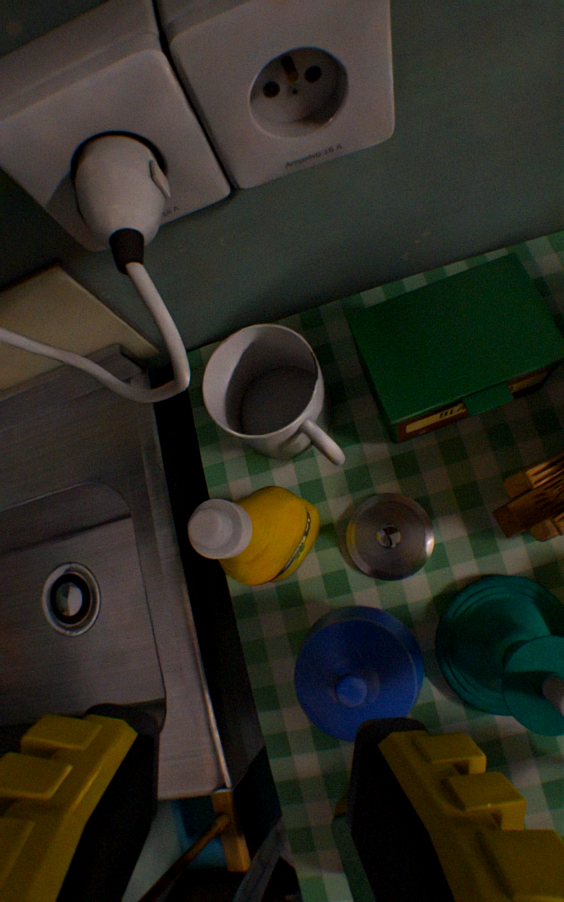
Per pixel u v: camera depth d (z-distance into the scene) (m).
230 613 0.461
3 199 0.238
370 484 0.380
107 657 0.521
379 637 0.288
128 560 0.542
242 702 0.418
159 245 0.309
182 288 0.360
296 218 0.317
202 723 0.352
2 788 0.054
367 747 0.075
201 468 0.508
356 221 0.334
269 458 0.404
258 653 0.370
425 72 0.228
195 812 1.140
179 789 0.344
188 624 0.373
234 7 0.146
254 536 0.257
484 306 0.315
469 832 0.055
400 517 0.361
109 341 0.390
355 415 0.396
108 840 0.054
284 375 0.413
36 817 0.051
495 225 0.373
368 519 0.367
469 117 0.262
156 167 0.184
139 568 0.536
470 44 0.217
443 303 0.322
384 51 0.170
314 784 0.337
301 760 0.343
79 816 0.053
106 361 0.401
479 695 0.319
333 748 0.340
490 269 0.320
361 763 0.075
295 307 0.427
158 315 0.183
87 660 0.526
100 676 0.518
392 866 0.059
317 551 0.378
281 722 0.353
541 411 0.362
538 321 0.304
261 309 0.417
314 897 0.317
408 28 0.204
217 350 0.347
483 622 0.322
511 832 0.054
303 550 0.351
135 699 0.503
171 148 0.191
